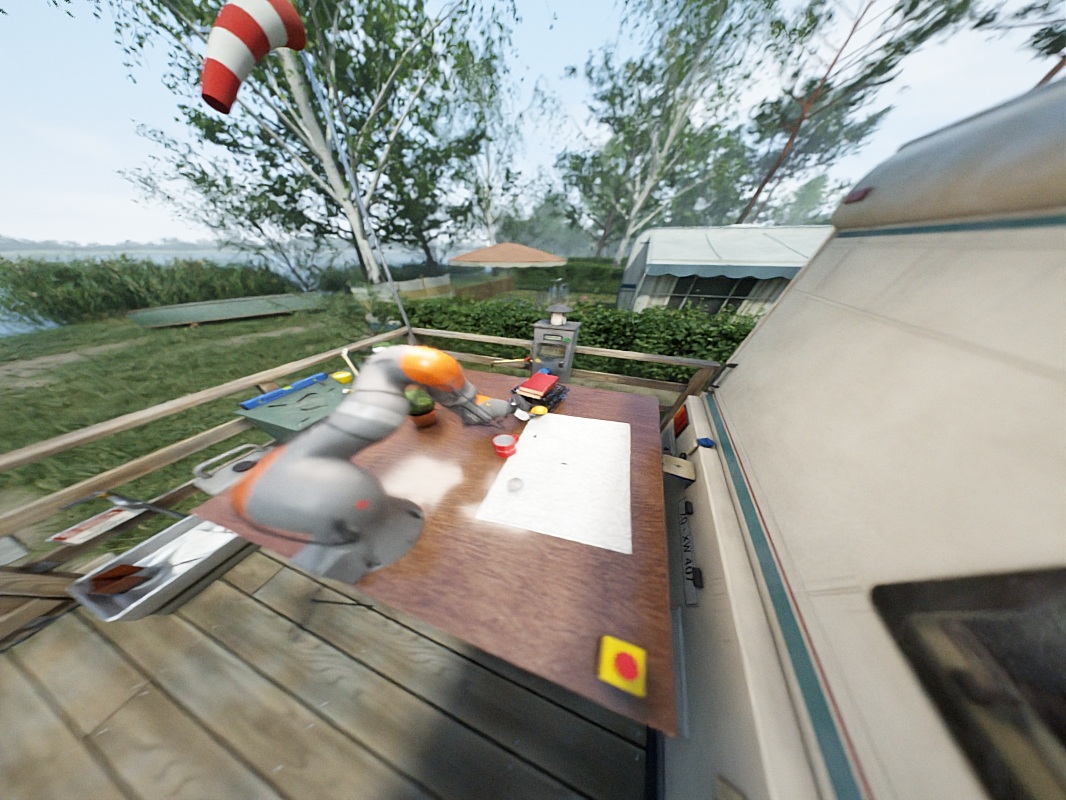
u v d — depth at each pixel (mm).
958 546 395
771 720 515
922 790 349
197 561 1057
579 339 3319
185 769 740
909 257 633
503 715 828
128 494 1992
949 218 575
